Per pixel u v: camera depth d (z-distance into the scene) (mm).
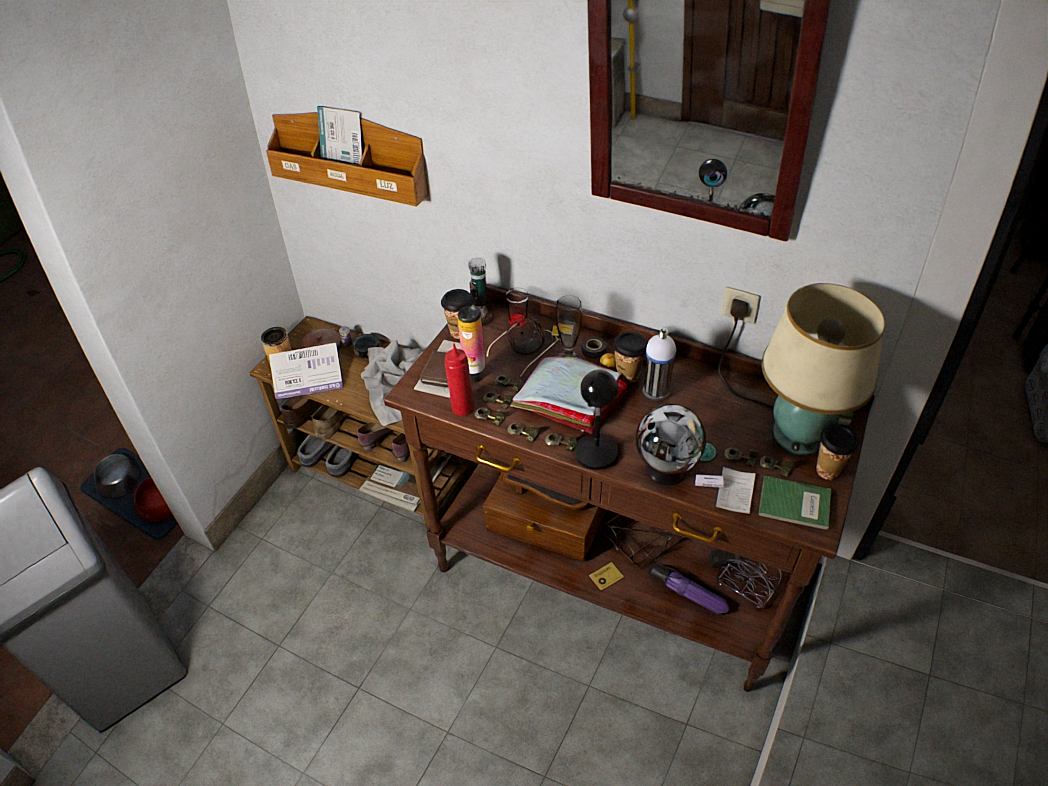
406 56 1765
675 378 1913
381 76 1835
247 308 2366
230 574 2474
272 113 2078
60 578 1694
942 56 1235
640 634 2287
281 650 2276
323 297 2532
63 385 3161
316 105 1989
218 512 2511
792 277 1703
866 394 1532
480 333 1815
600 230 1862
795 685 1954
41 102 1479
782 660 2196
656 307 1942
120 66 1643
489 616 2350
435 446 1986
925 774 1738
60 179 1599
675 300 1900
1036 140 1246
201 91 1909
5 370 3254
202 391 2282
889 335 1678
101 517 2646
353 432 2524
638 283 1918
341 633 2318
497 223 1993
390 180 1971
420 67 1770
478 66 1701
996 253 1432
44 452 2880
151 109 1778
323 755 2039
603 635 2290
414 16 1680
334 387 2358
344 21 1768
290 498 2696
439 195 2016
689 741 2039
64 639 1781
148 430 2113
